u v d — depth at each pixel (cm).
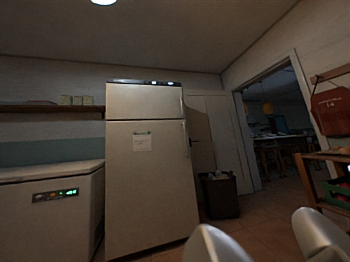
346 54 86.5
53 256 76.5
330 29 93.1
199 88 209.3
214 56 177.4
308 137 491.6
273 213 124.6
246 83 177.2
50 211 80.8
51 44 137.8
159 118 111.1
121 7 105.1
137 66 188.6
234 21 125.1
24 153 132.4
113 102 103.8
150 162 100.5
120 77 178.5
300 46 111.2
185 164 107.5
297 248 85.7
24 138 135.3
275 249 86.0
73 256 78.8
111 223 85.2
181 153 108.8
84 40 135.5
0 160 126.4
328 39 94.4
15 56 150.8
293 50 115.4
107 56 162.7
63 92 155.3
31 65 153.0
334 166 92.3
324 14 95.6
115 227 85.3
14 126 135.5
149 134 105.3
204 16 117.8
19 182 81.3
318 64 100.5
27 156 132.5
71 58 161.8
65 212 82.5
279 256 81.0
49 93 151.1
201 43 151.3
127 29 125.9
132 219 88.8
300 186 181.2
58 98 152.4
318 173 230.0
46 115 145.3
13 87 143.2
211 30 133.8
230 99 196.9
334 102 89.1
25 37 127.1
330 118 91.5
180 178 103.7
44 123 143.0
